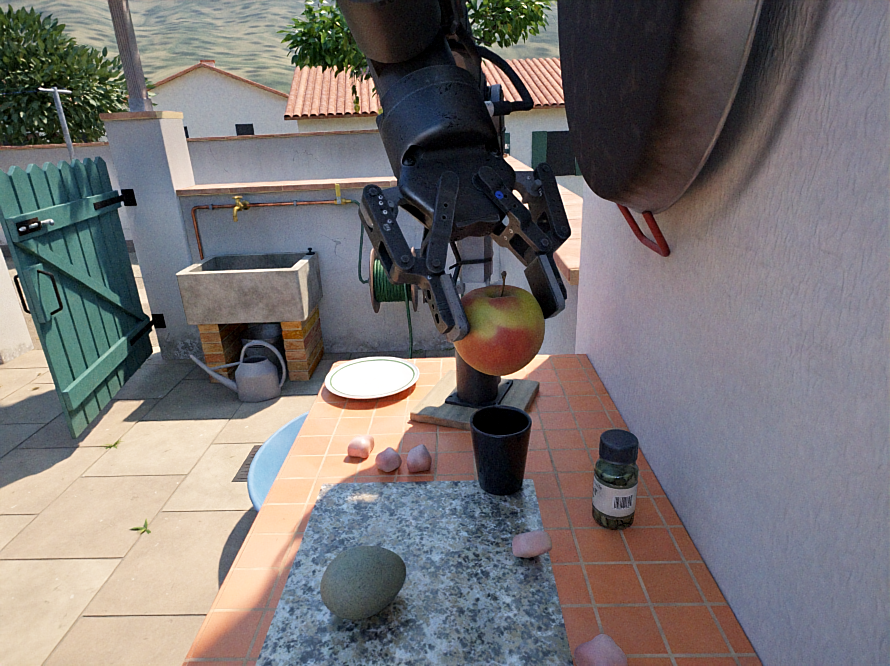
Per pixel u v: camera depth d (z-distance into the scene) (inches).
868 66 11.92
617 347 31.86
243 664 17.69
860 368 12.45
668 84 15.57
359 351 130.18
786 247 15.12
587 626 18.46
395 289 110.83
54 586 65.50
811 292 14.10
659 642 17.78
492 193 13.72
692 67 14.99
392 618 19.04
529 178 14.82
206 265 116.24
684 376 22.36
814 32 13.66
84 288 99.69
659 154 17.71
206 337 113.16
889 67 11.34
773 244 15.74
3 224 79.44
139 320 121.24
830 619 13.76
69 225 96.60
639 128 17.79
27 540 73.31
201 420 102.18
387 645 18.05
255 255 120.37
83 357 97.68
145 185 116.22
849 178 12.61
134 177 115.68
